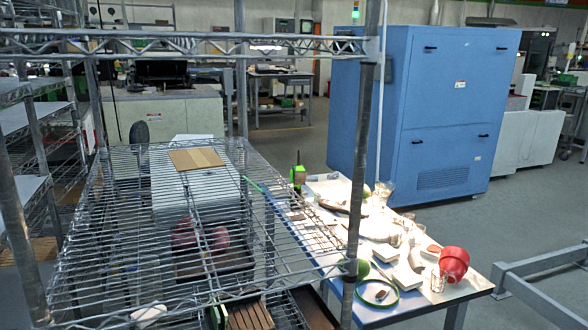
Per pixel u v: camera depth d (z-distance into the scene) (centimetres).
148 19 819.6
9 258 174.5
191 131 378.9
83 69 329.1
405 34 282.3
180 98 367.0
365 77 66.1
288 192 112.0
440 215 341.4
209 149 148.0
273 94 896.6
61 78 186.4
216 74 572.6
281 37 57.6
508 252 285.2
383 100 318.1
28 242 54.8
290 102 662.7
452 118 323.8
